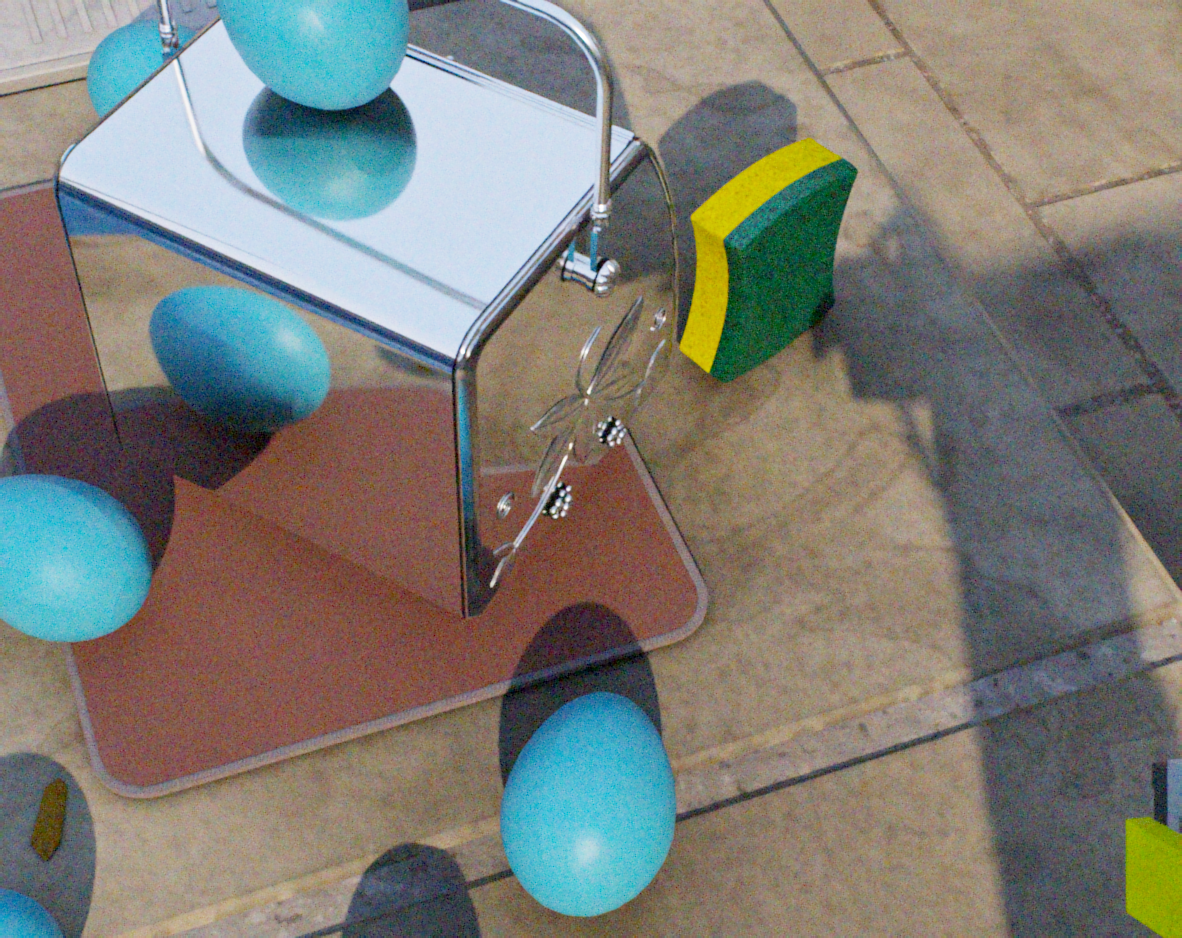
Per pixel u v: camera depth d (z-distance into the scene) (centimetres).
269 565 75.2
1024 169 225.3
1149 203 222.1
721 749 71.2
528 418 66.2
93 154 64.4
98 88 87.4
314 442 67.3
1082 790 70.4
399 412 63.1
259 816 69.0
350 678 72.0
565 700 72.3
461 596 69.4
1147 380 205.0
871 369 83.1
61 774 69.9
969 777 70.7
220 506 77.0
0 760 70.2
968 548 77.1
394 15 63.3
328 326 61.8
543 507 71.5
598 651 73.0
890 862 68.5
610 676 73.0
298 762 70.4
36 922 61.7
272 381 65.9
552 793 63.6
